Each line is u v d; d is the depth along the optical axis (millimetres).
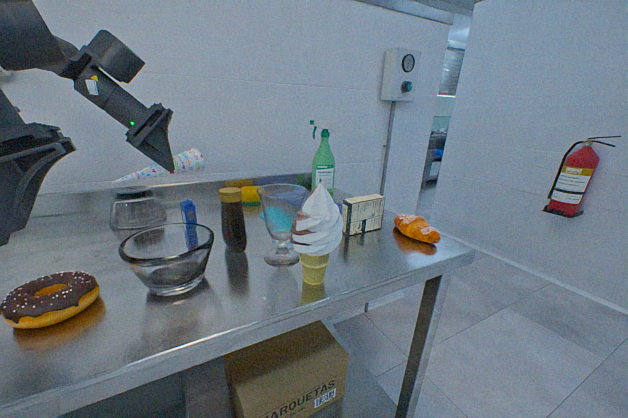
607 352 1376
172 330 353
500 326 1533
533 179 1991
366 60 1076
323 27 953
